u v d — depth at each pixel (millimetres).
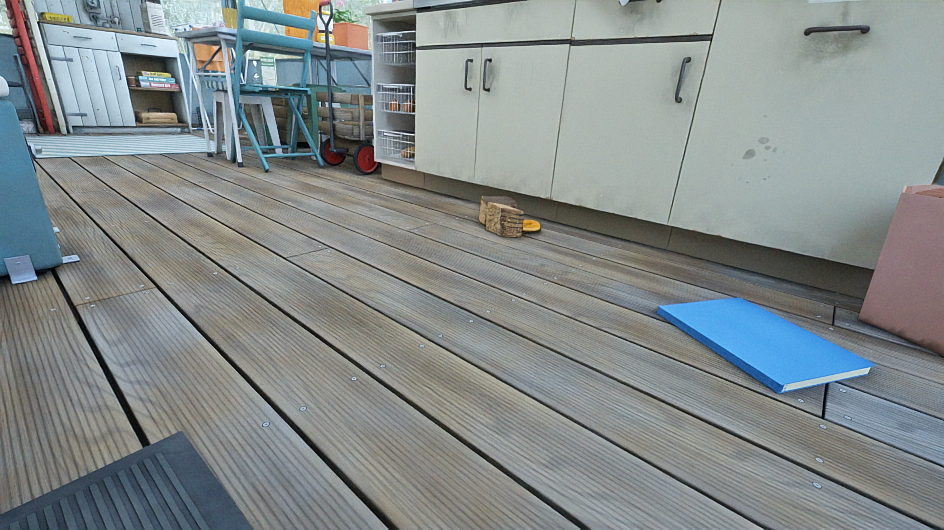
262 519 456
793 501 521
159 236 1276
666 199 1363
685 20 1212
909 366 839
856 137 1036
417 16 1870
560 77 1500
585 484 525
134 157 2556
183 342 760
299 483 501
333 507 475
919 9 923
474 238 1451
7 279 947
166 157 2630
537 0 1489
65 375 655
